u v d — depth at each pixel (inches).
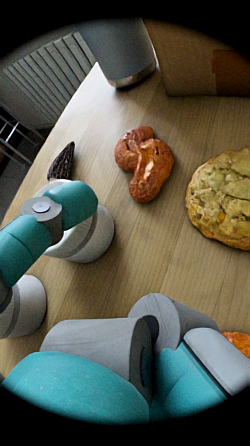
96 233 5.84
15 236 2.80
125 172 7.74
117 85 9.50
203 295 5.09
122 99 9.61
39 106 58.44
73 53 35.06
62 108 55.82
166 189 6.70
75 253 5.66
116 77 8.98
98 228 5.89
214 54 5.49
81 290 6.68
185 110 7.62
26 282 6.75
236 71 5.76
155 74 9.34
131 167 7.18
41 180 9.92
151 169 6.52
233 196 5.01
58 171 8.30
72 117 10.94
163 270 5.78
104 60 8.20
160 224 6.34
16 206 10.09
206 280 5.19
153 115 8.25
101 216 6.11
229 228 4.96
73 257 5.92
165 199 6.58
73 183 4.04
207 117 7.05
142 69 8.61
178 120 7.58
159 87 8.81
